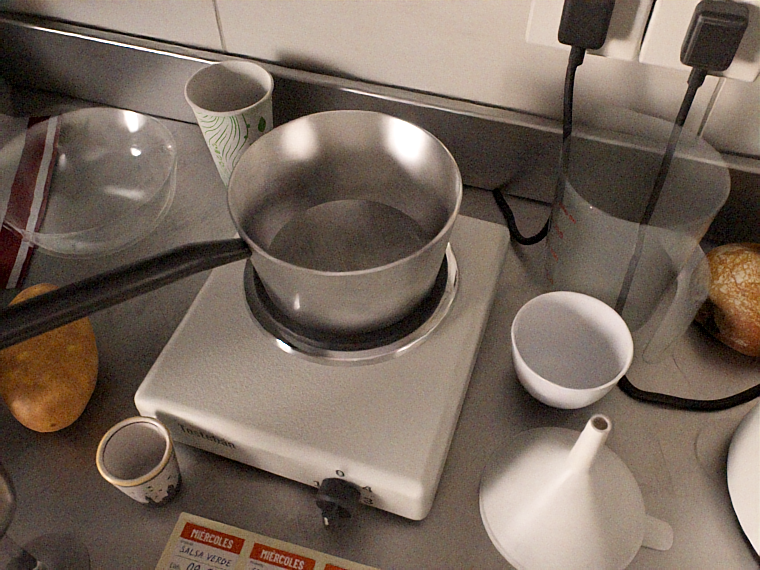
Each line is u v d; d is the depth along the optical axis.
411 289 0.476
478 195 0.697
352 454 0.461
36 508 0.507
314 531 0.493
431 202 0.537
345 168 0.562
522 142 0.641
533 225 0.670
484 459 0.524
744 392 0.548
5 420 0.551
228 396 0.489
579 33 0.499
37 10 0.749
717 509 0.498
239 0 0.653
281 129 0.518
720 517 0.495
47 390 0.503
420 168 0.533
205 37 0.700
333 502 0.456
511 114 0.633
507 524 0.475
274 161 0.528
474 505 0.503
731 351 0.580
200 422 0.482
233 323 0.528
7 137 0.751
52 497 0.512
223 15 0.672
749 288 0.551
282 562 0.478
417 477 0.451
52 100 0.802
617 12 0.504
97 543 0.490
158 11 0.695
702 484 0.510
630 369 0.570
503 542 0.476
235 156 0.657
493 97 0.641
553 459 0.458
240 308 0.537
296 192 0.560
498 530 0.480
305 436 0.470
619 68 0.579
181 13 0.687
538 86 0.617
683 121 0.534
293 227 0.565
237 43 0.693
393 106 0.659
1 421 0.550
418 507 0.462
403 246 0.550
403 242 0.553
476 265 0.559
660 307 0.608
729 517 0.495
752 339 0.554
